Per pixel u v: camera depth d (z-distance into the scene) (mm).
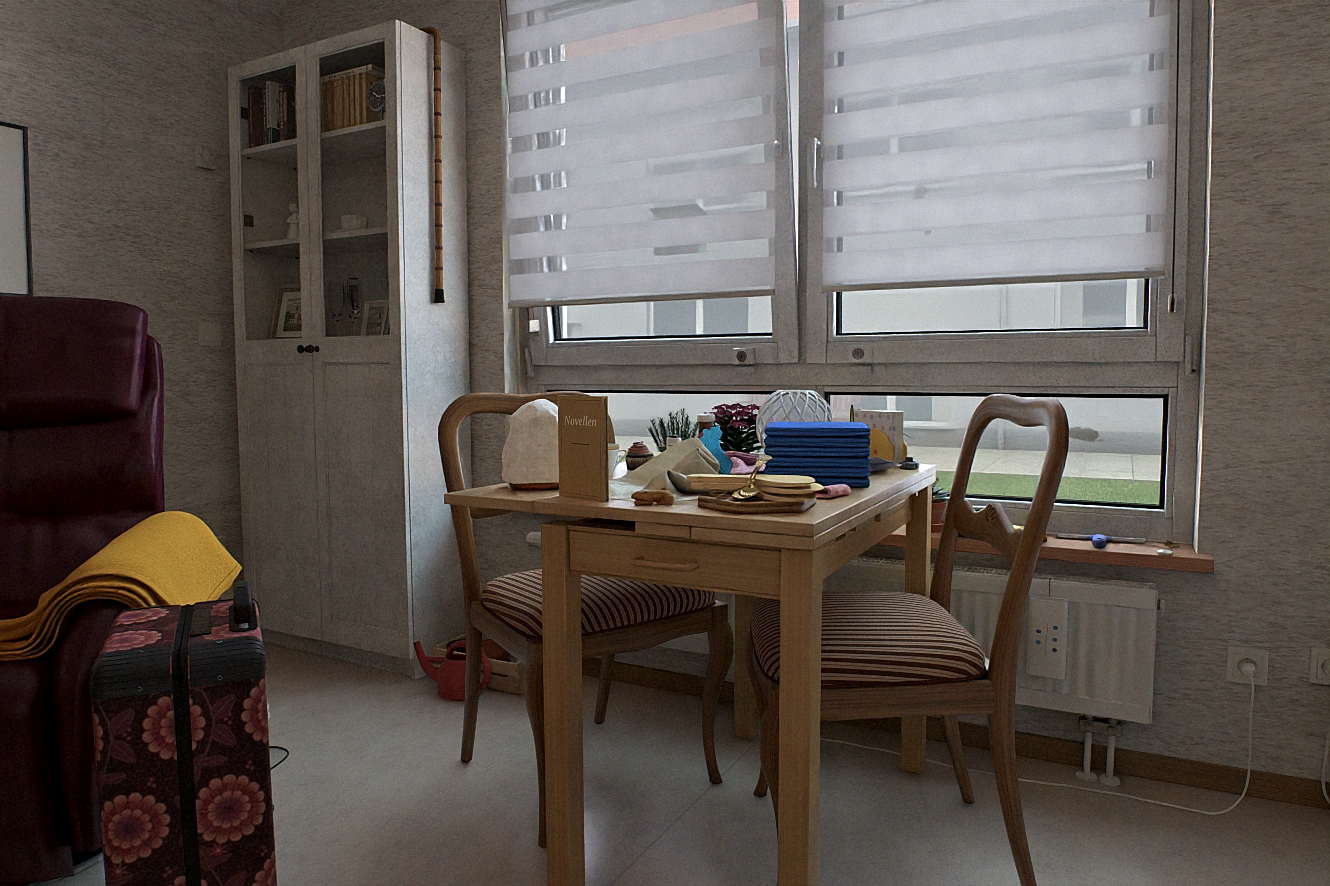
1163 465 2071
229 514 3080
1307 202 1782
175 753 1173
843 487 1497
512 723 2341
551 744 1491
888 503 1619
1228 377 1872
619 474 1847
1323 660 1812
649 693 2565
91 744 1427
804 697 1265
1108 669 1934
